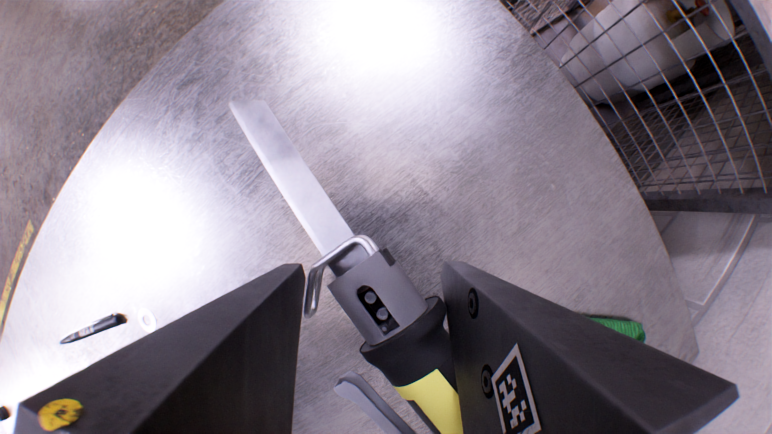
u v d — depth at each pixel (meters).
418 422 0.239
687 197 0.409
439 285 0.233
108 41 1.119
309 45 0.227
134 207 0.236
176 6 1.107
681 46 0.514
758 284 0.218
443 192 0.230
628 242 0.229
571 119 0.226
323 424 0.240
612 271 0.230
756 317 0.195
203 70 0.229
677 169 0.592
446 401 0.096
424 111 0.228
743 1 0.125
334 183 0.231
